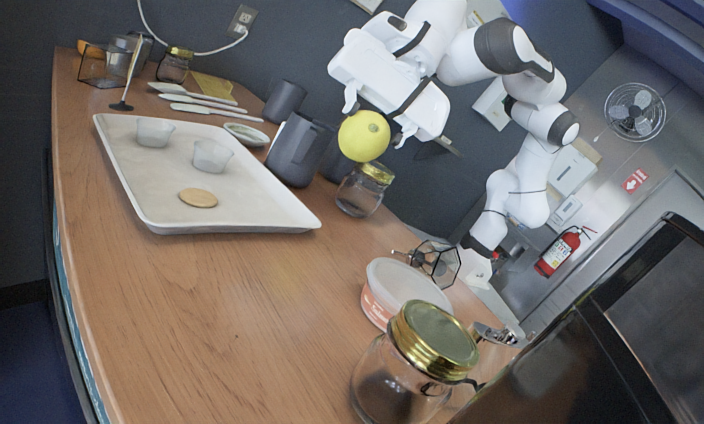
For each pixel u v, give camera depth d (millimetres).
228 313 254
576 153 2006
